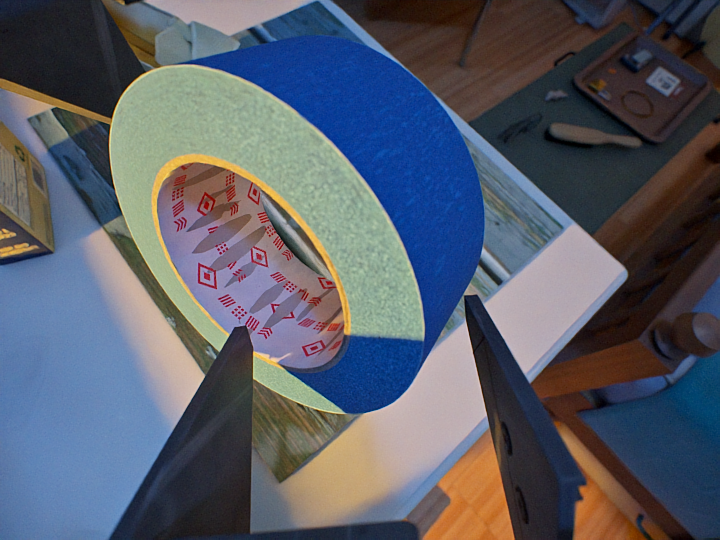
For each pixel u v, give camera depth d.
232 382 0.124
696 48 1.643
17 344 0.341
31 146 0.419
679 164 1.575
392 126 0.097
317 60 0.102
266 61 0.096
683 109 1.143
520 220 0.454
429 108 0.112
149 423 0.329
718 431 0.627
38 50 0.157
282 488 0.322
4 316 0.349
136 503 0.079
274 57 0.099
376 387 0.123
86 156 0.419
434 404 0.363
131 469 0.315
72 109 0.167
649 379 0.678
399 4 1.763
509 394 0.094
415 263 0.090
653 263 0.949
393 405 0.358
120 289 0.370
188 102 0.098
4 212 0.311
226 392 0.119
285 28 0.533
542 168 1.018
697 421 0.639
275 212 0.419
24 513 0.295
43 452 0.312
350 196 0.087
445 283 0.106
